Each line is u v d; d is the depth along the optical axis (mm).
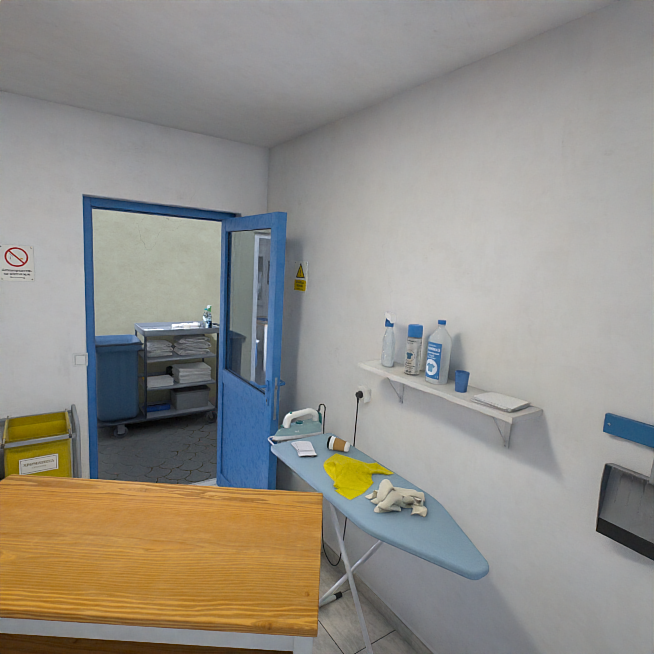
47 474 2275
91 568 1207
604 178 1284
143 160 2665
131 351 4065
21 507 1471
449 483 1820
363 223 2239
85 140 2480
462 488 1764
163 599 1113
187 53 1708
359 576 2373
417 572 1997
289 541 1371
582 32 1322
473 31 1438
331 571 2504
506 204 1555
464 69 1685
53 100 2341
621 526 1242
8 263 2362
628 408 1253
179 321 4820
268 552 1314
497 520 1631
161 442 4091
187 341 4436
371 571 2283
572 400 1384
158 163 2715
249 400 2783
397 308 2048
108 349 3923
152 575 1194
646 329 1209
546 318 1446
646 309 1207
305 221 2721
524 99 1484
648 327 1204
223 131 2742
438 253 1827
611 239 1274
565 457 1409
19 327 2439
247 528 1425
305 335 2769
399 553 2095
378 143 2120
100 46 1691
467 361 1721
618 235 1259
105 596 1112
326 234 2529
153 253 4559
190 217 3032
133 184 2654
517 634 1577
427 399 1908
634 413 1240
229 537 1374
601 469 1319
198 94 2137
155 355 4290
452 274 1769
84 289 2593
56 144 2407
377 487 1779
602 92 1281
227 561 1265
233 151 2970
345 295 2392
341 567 2503
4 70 1975
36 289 2457
